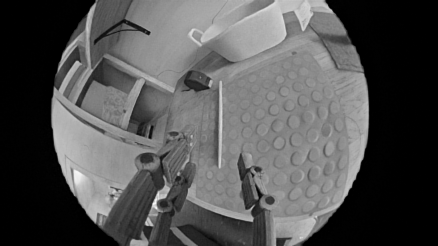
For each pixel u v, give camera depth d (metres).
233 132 0.181
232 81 0.229
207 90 0.296
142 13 0.195
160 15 0.231
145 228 0.436
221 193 0.144
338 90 0.057
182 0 0.188
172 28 0.298
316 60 0.093
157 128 0.783
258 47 0.186
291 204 0.062
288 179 0.086
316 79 0.092
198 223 0.870
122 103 0.404
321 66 0.085
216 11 0.238
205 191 0.167
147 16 0.217
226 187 0.144
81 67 0.162
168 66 0.490
